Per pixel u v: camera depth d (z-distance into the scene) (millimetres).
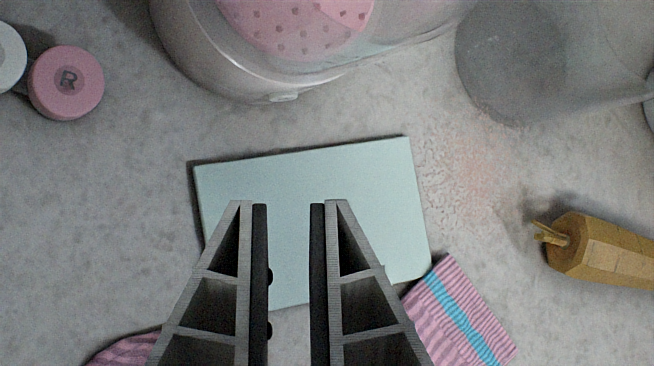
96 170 413
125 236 415
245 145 443
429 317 470
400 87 483
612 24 548
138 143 422
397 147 473
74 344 401
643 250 502
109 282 410
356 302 135
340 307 128
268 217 440
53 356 396
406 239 470
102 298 408
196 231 429
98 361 400
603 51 543
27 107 403
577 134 528
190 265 426
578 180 525
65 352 399
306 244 446
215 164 432
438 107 491
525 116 514
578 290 516
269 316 439
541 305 505
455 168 491
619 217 534
